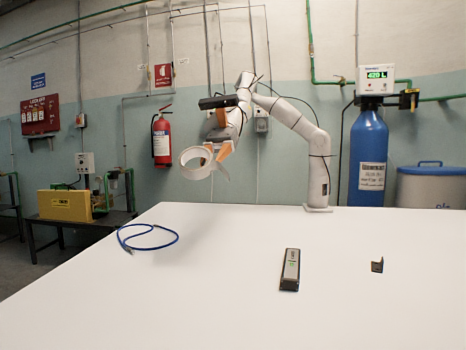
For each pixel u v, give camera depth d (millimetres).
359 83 1447
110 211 2506
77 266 697
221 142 813
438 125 1577
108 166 2597
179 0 2062
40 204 2312
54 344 396
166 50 2193
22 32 2696
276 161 2057
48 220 2273
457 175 1314
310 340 366
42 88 2718
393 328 360
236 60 2013
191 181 2336
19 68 2791
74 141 2685
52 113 2701
